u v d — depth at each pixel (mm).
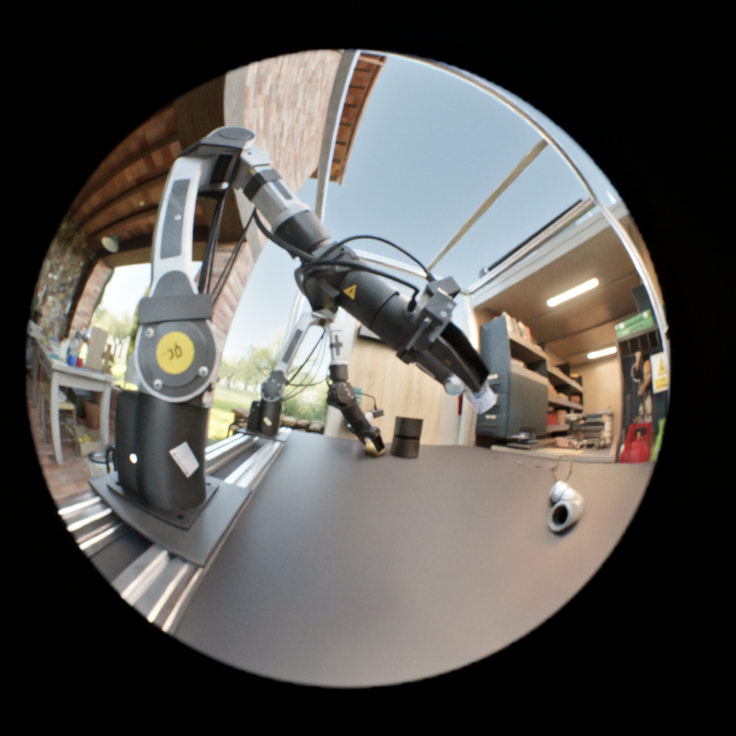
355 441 830
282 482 282
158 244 84
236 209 1179
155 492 74
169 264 95
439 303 137
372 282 196
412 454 602
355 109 1259
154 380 82
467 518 191
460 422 1372
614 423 776
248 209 1334
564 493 129
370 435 541
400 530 179
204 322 105
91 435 608
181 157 63
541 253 646
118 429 74
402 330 188
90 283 996
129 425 80
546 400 1096
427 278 217
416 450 611
